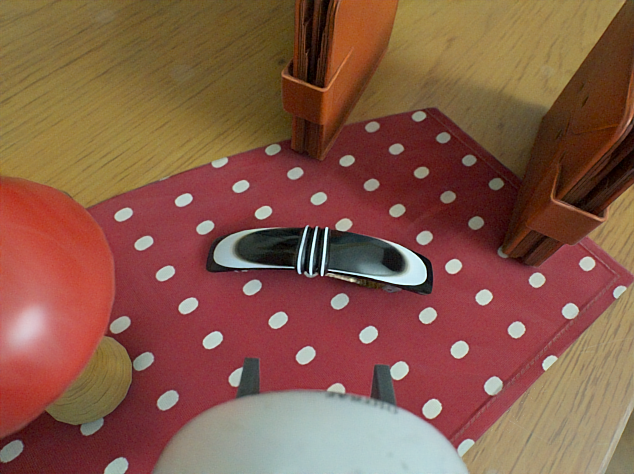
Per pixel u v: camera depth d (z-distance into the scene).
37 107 0.262
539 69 0.302
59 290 0.104
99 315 0.112
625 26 0.192
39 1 0.304
